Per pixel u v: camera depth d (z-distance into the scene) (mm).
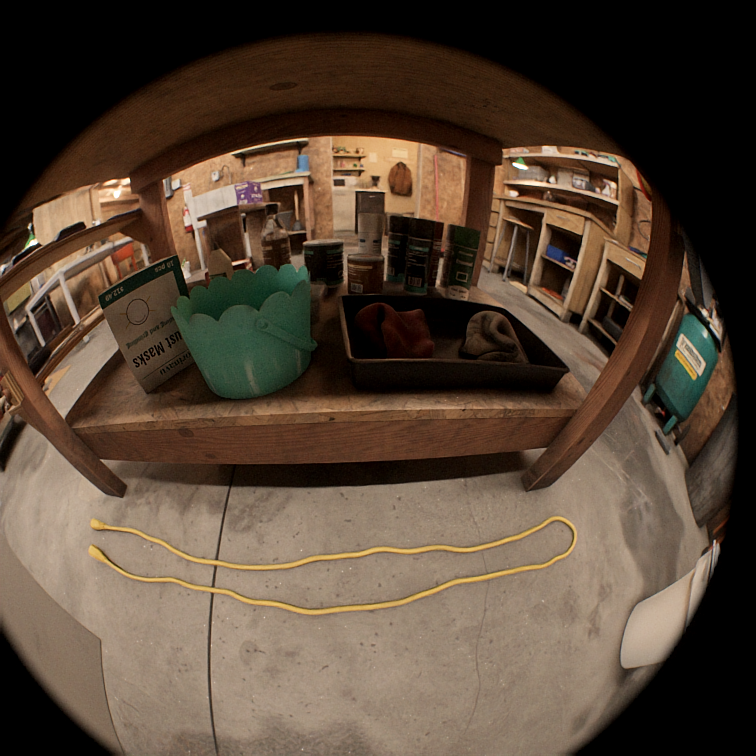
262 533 395
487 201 428
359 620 300
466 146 277
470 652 243
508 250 1675
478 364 260
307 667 247
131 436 299
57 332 1561
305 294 253
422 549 364
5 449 468
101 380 367
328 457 348
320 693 216
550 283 1362
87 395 336
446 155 1278
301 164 1386
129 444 315
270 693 210
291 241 2171
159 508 411
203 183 1415
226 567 350
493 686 186
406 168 2573
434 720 165
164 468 478
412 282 523
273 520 412
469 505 419
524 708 127
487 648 240
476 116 145
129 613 251
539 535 358
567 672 143
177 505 420
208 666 227
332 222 2028
